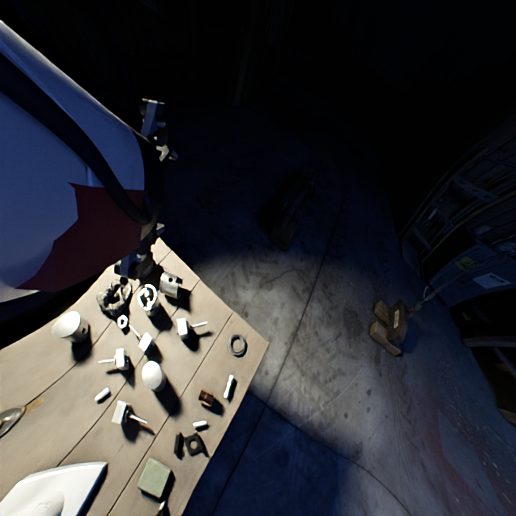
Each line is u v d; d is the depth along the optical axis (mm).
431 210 2418
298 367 1402
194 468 377
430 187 2194
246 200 2092
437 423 1449
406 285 2320
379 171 4097
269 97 4159
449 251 2161
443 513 1138
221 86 3287
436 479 1217
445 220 2155
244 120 3085
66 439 334
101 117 55
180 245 1591
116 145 61
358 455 1151
